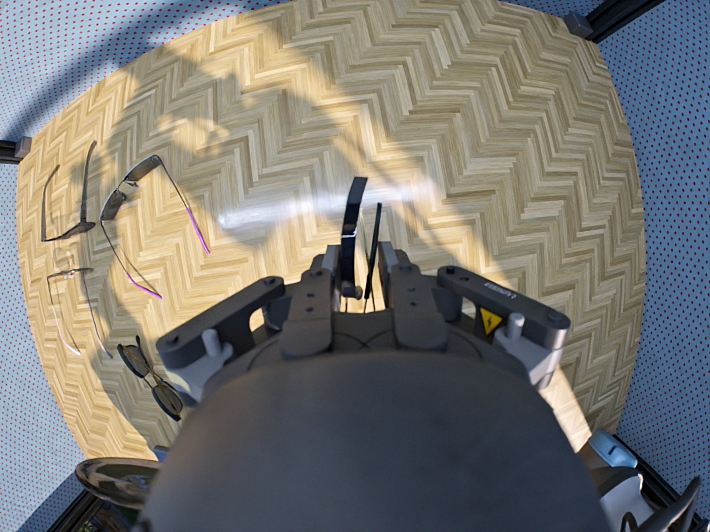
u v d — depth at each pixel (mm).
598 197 325
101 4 148
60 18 116
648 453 248
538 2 262
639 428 302
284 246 340
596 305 344
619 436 359
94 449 401
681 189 217
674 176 227
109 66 287
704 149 140
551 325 74
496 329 92
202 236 331
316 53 310
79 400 383
